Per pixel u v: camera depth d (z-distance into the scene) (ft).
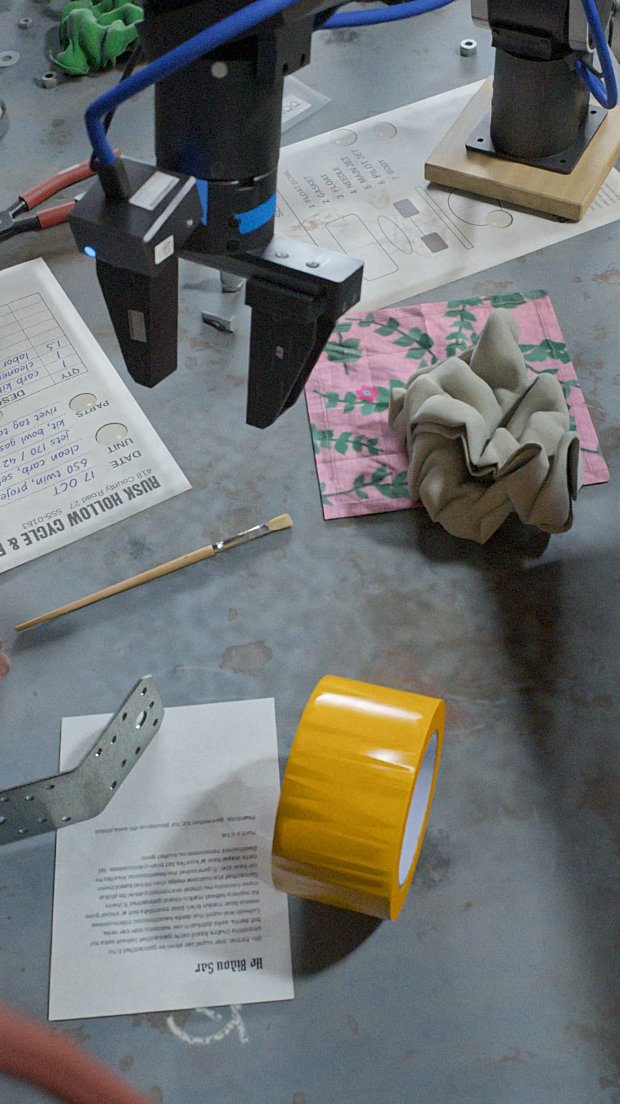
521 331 3.086
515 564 2.684
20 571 2.768
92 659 2.619
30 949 2.260
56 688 2.583
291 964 2.205
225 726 2.497
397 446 2.893
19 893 2.325
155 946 2.242
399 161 3.522
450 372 2.741
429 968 2.189
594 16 2.443
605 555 2.681
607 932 2.203
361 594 2.667
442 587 2.663
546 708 2.475
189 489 2.872
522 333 3.081
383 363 3.052
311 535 2.769
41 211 3.439
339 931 2.240
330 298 1.961
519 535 2.728
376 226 3.364
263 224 1.991
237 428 2.972
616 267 3.206
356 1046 2.119
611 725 2.442
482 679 2.524
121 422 3.008
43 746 2.505
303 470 2.881
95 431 2.996
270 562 2.734
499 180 3.345
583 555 2.685
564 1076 2.066
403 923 2.240
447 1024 2.130
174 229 1.814
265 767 2.437
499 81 3.267
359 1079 2.087
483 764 2.413
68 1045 0.454
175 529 2.806
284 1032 2.142
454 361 2.749
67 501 2.875
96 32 3.824
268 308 2.005
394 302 3.186
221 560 2.746
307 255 2.001
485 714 2.477
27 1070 0.428
